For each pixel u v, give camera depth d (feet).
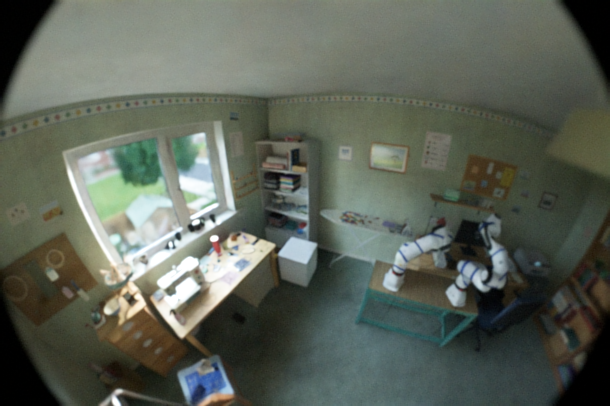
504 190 4.486
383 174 6.708
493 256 2.580
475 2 0.569
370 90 5.303
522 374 1.886
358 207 7.775
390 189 6.805
